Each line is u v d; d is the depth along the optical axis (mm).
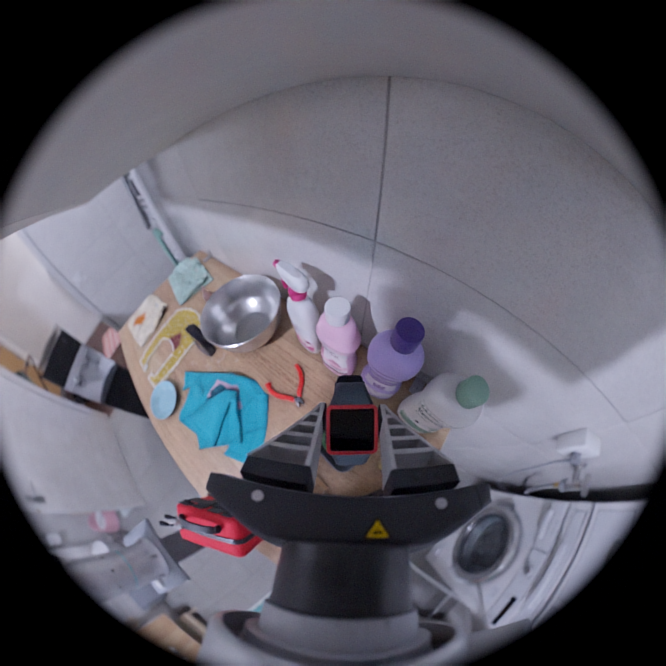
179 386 476
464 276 209
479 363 295
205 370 501
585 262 83
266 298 568
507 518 438
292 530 56
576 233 77
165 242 853
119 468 851
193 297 650
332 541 52
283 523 59
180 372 498
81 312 1510
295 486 85
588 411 146
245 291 559
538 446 306
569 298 117
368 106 113
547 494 441
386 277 301
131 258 962
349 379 183
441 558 581
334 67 62
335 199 239
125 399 896
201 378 474
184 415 421
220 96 83
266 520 59
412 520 57
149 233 998
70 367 478
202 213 509
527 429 305
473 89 52
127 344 560
